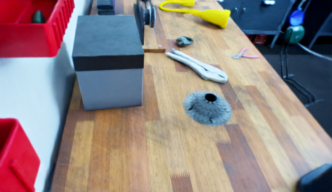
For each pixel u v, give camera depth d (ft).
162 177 1.510
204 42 2.980
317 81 7.435
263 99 2.220
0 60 1.019
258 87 2.358
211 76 2.343
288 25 10.251
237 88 2.312
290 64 8.070
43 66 1.555
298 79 7.407
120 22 1.938
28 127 1.278
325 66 8.222
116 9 3.488
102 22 1.904
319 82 7.402
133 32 1.829
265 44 9.061
